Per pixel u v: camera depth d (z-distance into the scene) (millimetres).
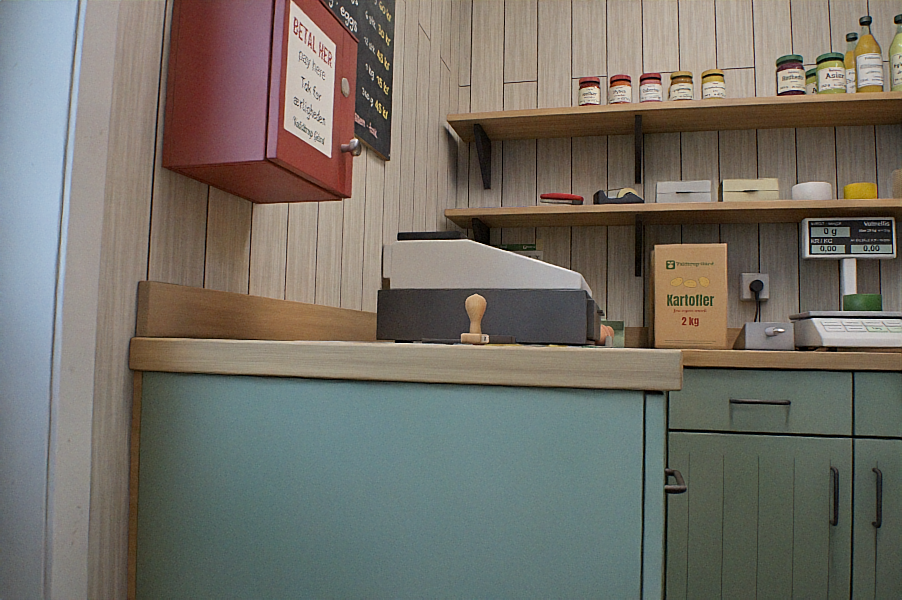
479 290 1228
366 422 736
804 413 1506
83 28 718
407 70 1848
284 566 748
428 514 711
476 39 2423
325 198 1039
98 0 736
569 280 1198
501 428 698
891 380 1464
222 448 778
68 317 705
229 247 1023
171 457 795
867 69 1887
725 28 2206
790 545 1493
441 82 2187
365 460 733
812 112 1980
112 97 779
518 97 2369
